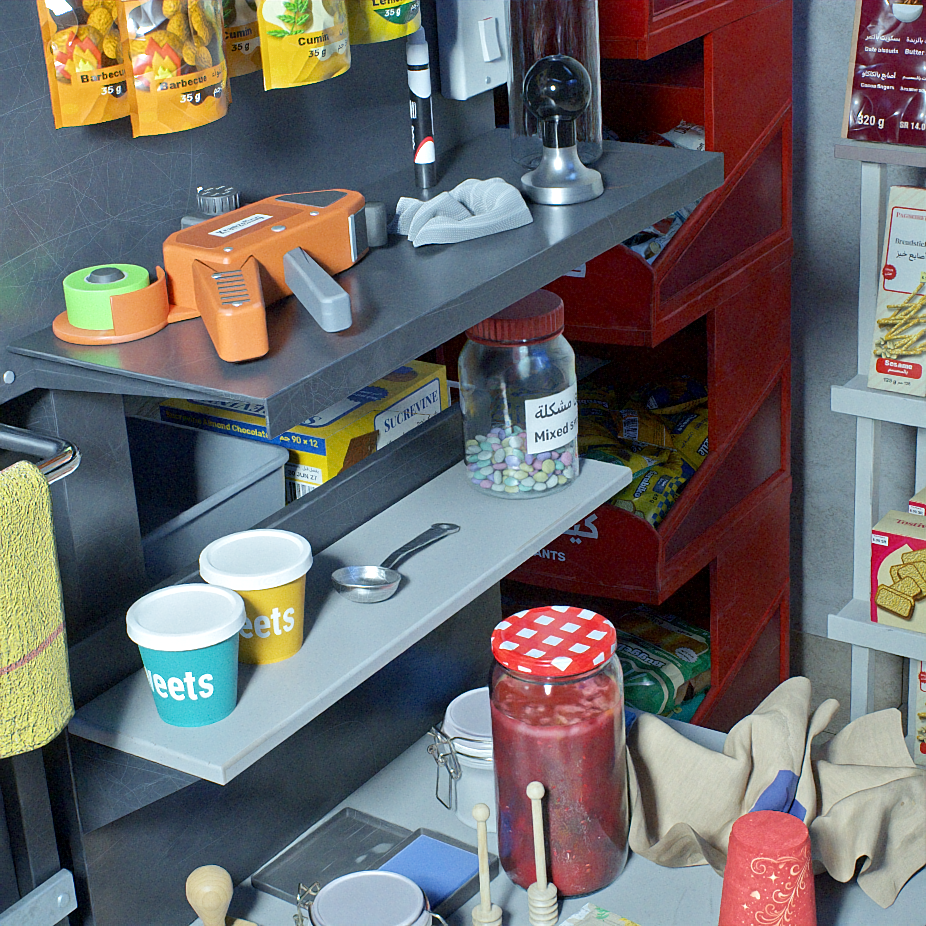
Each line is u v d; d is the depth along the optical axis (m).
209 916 1.384
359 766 1.598
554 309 1.521
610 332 2.617
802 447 3.275
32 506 1.104
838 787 1.510
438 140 1.547
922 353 2.434
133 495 1.354
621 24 2.441
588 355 3.112
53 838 1.308
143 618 1.273
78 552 1.319
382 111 1.482
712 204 2.667
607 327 2.603
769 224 2.831
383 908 1.313
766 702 1.544
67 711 1.155
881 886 1.431
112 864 1.370
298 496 1.618
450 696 1.692
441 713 1.685
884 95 2.325
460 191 1.396
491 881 1.482
